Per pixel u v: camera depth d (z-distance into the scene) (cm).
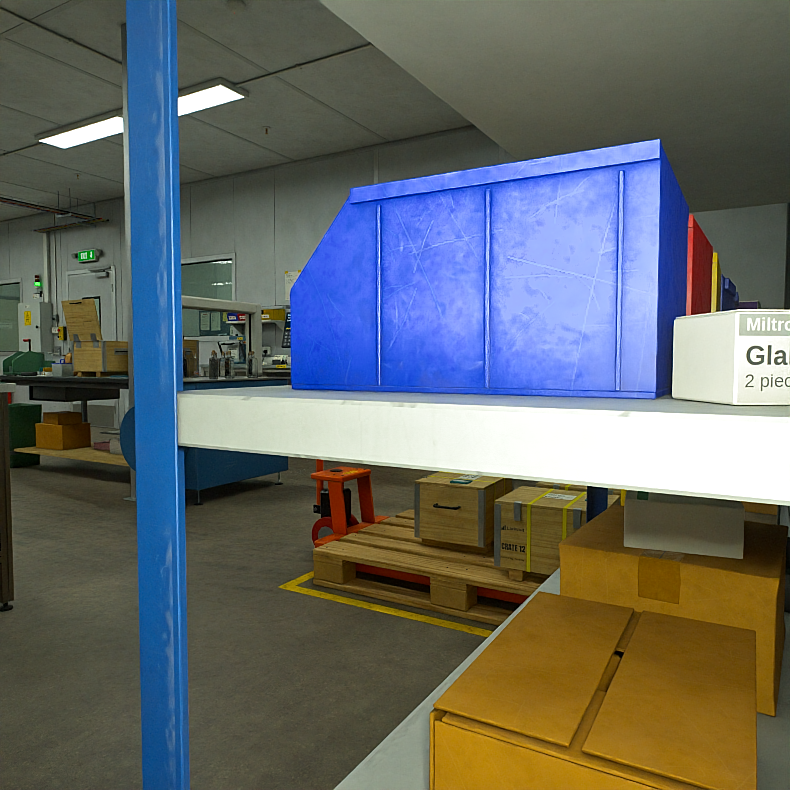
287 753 145.5
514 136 82.4
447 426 27.8
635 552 75.9
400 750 61.8
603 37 57.2
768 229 456.1
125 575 266.0
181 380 40.8
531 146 86.3
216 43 420.4
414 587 251.9
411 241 37.5
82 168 694.7
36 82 479.9
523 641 57.8
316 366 41.3
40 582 257.6
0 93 499.7
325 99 511.2
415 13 53.2
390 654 194.5
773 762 60.0
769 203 117.6
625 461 24.0
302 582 257.6
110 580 259.9
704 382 28.7
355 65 452.3
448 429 27.8
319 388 41.3
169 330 36.1
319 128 575.1
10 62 447.7
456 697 48.2
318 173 656.0
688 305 46.7
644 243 31.2
